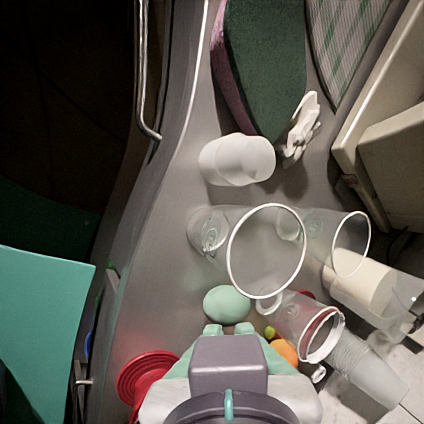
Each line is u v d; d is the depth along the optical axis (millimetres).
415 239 413
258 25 159
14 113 576
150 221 246
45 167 646
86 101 613
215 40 163
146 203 252
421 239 405
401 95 256
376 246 473
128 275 277
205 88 180
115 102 639
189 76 182
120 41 597
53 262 289
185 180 230
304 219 268
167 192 232
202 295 348
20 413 398
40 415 430
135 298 300
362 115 244
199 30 167
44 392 407
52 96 586
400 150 246
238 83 171
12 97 566
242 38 158
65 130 623
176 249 285
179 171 219
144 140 620
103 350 367
